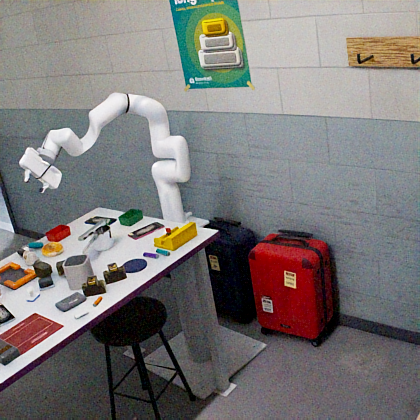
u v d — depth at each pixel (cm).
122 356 299.9
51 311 193.3
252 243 297.6
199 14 268.8
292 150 269.1
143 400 236.3
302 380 260.1
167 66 296.3
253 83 267.0
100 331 226.0
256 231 305.6
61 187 408.4
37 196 435.7
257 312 291.4
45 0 335.6
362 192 254.2
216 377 260.2
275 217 293.1
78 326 182.0
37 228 456.7
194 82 289.0
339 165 256.1
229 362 279.7
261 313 289.8
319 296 270.7
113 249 231.3
